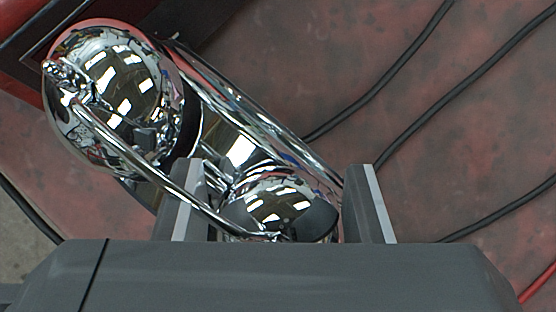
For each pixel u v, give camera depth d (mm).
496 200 396
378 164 386
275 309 99
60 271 101
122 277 101
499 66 385
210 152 180
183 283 101
